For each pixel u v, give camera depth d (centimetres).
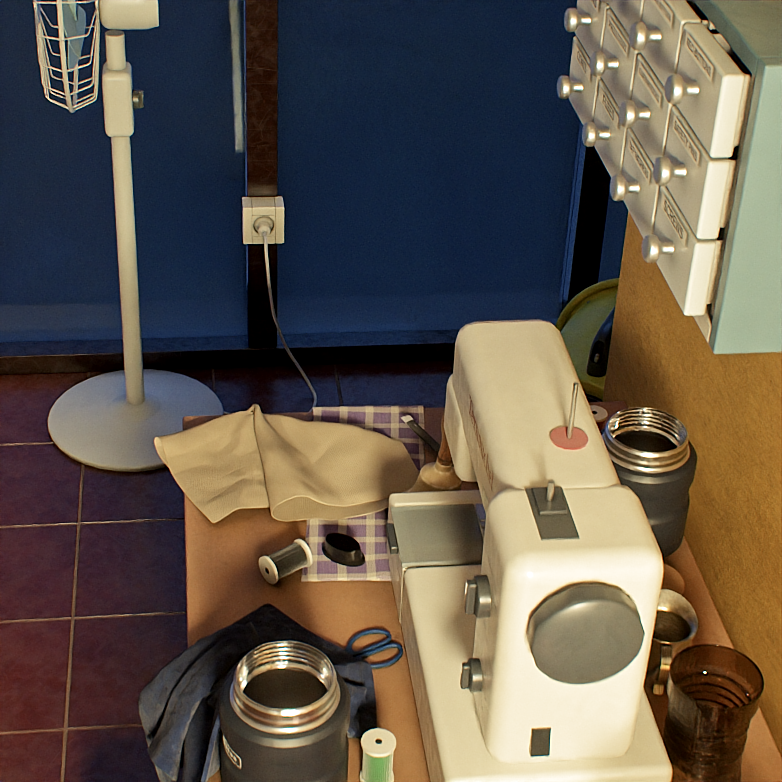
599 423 178.4
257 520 167.6
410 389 328.1
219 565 161.3
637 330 200.8
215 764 136.1
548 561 118.7
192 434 177.4
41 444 307.2
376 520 168.1
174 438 176.1
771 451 155.6
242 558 162.3
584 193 320.8
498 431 132.6
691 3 130.3
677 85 117.2
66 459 303.2
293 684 137.1
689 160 120.7
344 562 161.2
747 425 162.1
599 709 126.8
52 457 303.6
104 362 327.8
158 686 145.9
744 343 122.3
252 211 308.8
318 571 160.7
